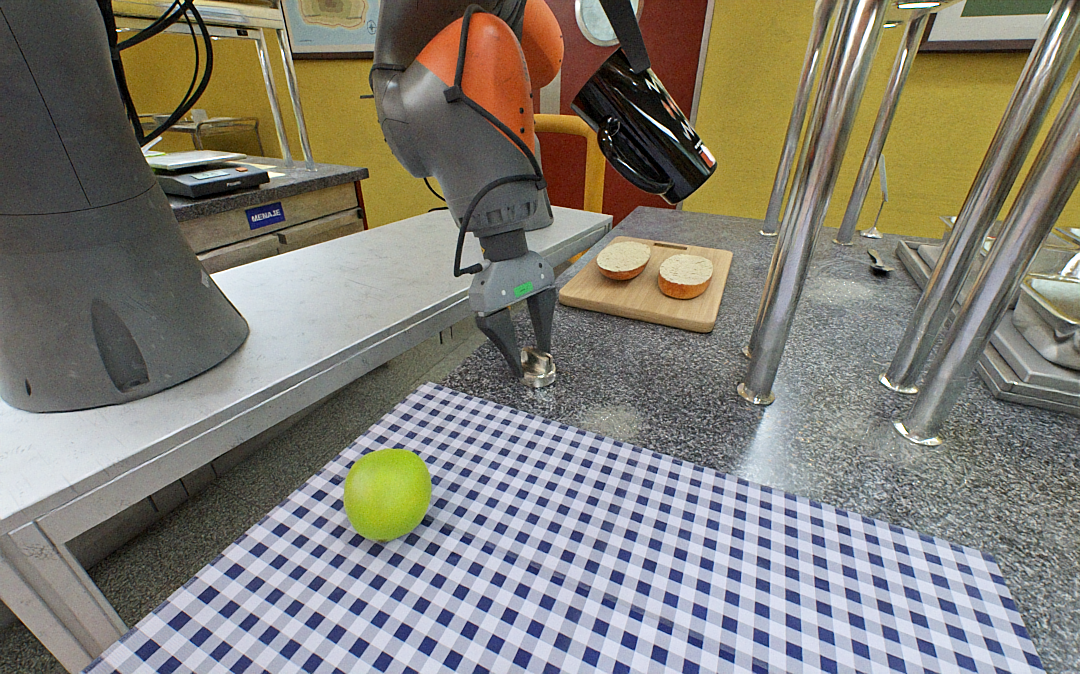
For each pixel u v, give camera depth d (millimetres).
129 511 1270
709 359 619
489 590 336
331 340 606
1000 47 1689
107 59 425
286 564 353
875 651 302
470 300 517
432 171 484
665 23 2156
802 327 702
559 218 1149
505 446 468
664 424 502
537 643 305
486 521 389
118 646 299
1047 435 491
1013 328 641
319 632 310
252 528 377
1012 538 379
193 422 461
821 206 427
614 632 311
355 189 1773
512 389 556
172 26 1231
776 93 2048
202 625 313
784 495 415
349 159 3234
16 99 371
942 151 1898
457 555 361
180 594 329
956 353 433
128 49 3703
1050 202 360
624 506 404
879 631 313
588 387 561
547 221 1081
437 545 368
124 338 486
